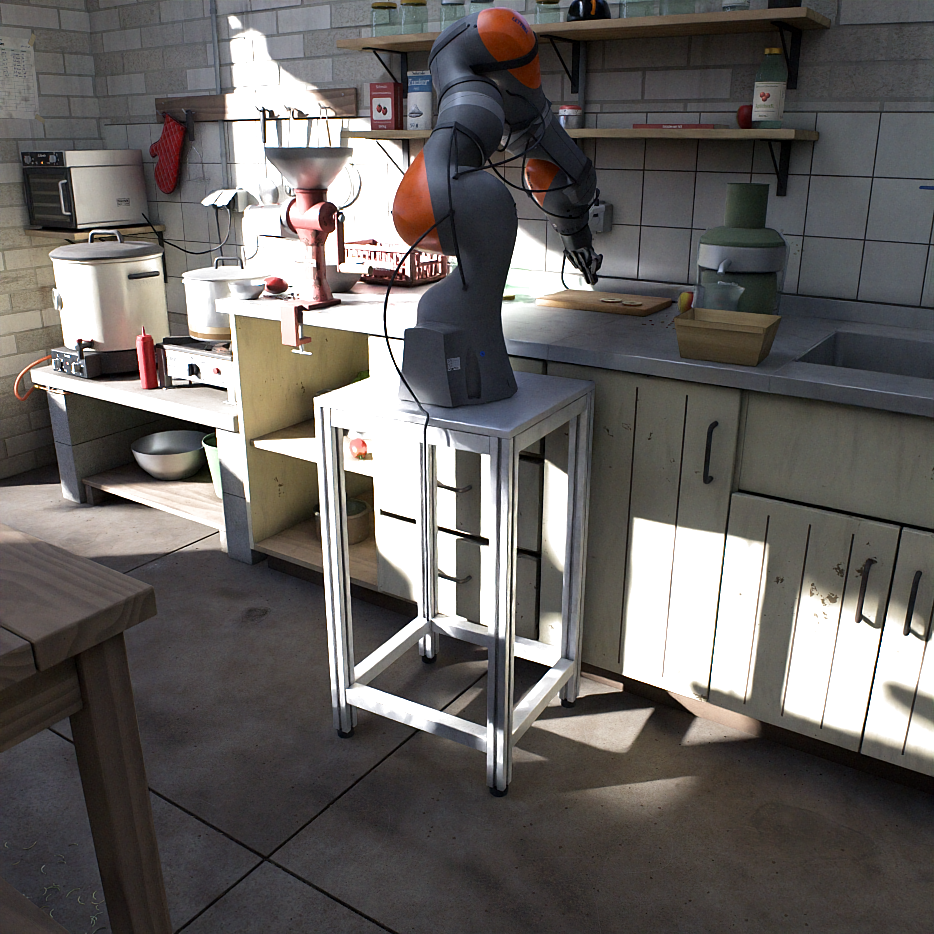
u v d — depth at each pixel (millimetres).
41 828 1771
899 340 2070
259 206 2457
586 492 2005
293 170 2261
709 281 2098
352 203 3077
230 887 1641
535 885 1648
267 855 1716
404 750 2023
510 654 1776
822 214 2252
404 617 2598
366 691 2004
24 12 3348
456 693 2237
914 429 1637
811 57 2172
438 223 1640
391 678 2299
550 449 2071
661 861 1704
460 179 1669
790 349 1939
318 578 2771
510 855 1720
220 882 1648
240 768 1959
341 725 2060
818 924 1556
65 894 1612
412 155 2887
